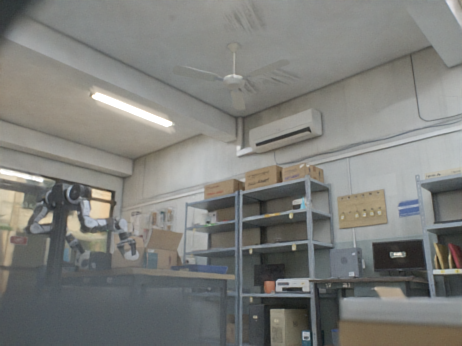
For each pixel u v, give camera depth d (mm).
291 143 4831
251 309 4185
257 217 4376
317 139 4610
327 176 4411
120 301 93
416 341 1135
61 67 3843
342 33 3766
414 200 3714
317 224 4364
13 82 4711
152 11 3510
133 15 3563
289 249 4370
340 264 3796
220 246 5295
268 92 4861
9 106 5311
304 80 4584
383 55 4096
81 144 6570
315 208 4426
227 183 4870
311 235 3868
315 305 3543
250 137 5055
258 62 4247
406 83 4020
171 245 3013
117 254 95
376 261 3648
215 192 4975
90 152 6662
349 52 4054
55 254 84
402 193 3805
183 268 108
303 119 4540
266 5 3420
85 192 2324
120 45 3991
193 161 6079
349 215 4114
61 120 5713
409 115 3926
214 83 4674
